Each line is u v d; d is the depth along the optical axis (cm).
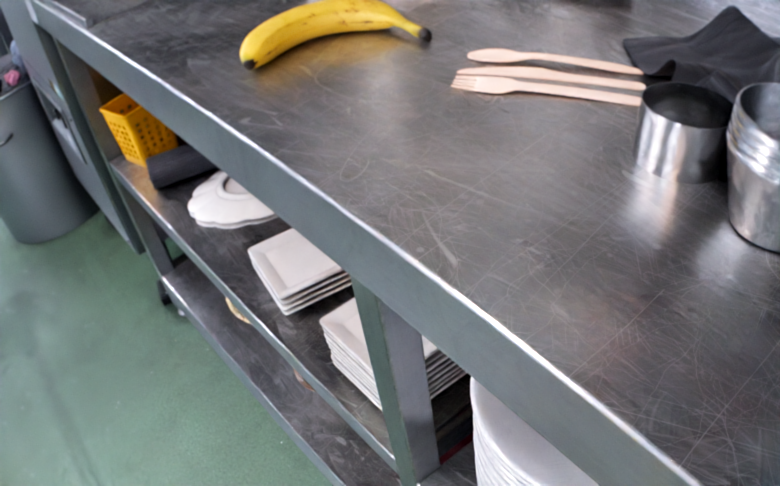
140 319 154.9
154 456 134.0
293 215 45.2
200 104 46.3
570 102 46.6
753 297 36.0
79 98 96.6
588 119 45.3
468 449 78.2
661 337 33.9
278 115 44.9
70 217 171.4
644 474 32.2
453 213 38.5
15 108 132.4
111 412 139.6
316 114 44.8
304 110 45.2
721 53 52.5
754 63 51.0
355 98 46.2
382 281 40.8
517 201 39.4
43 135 145.5
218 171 104.8
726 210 40.2
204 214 97.9
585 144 43.3
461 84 47.1
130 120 98.4
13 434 135.3
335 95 46.5
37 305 157.9
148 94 54.2
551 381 33.2
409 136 43.1
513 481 57.6
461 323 36.5
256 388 125.3
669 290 35.8
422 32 51.3
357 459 117.7
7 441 134.2
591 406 31.9
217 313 135.3
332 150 42.1
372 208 38.6
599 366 32.7
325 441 119.4
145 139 104.2
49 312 156.4
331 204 39.1
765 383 32.7
